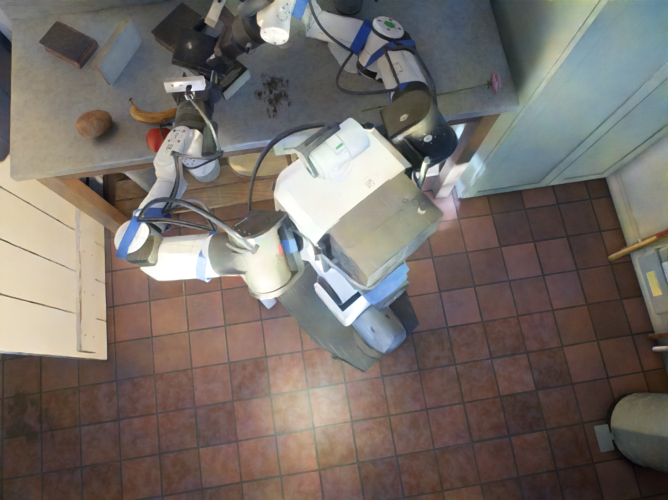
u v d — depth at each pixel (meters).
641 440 1.865
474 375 2.155
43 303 1.707
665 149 1.987
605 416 2.115
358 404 2.120
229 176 2.221
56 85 1.522
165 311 2.215
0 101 1.610
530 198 2.369
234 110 1.504
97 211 1.862
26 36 1.566
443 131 1.066
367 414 2.110
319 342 2.019
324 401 2.122
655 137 1.950
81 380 2.135
